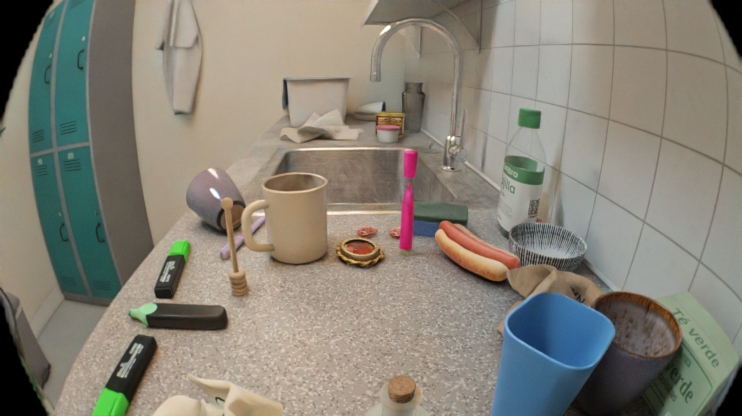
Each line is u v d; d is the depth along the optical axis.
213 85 1.679
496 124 0.749
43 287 1.327
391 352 0.308
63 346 1.183
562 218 0.519
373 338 0.325
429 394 0.262
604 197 0.416
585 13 0.400
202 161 1.820
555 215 0.539
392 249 0.491
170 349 0.282
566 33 0.457
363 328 0.338
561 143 0.512
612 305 0.244
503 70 0.692
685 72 0.245
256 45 1.636
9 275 0.929
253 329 0.325
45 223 1.336
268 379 0.268
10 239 0.993
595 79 0.410
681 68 0.250
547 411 0.178
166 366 0.261
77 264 1.457
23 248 1.145
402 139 1.226
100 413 0.173
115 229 1.496
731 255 0.199
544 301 0.224
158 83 1.620
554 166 0.537
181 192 1.866
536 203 0.488
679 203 0.282
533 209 0.490
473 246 0.436
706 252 0.239
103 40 1.186
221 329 0.319
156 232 1.932
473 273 0.437
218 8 1.526
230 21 1.565
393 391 0.157
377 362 0.296
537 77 0.564
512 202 0.501
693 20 0.202
